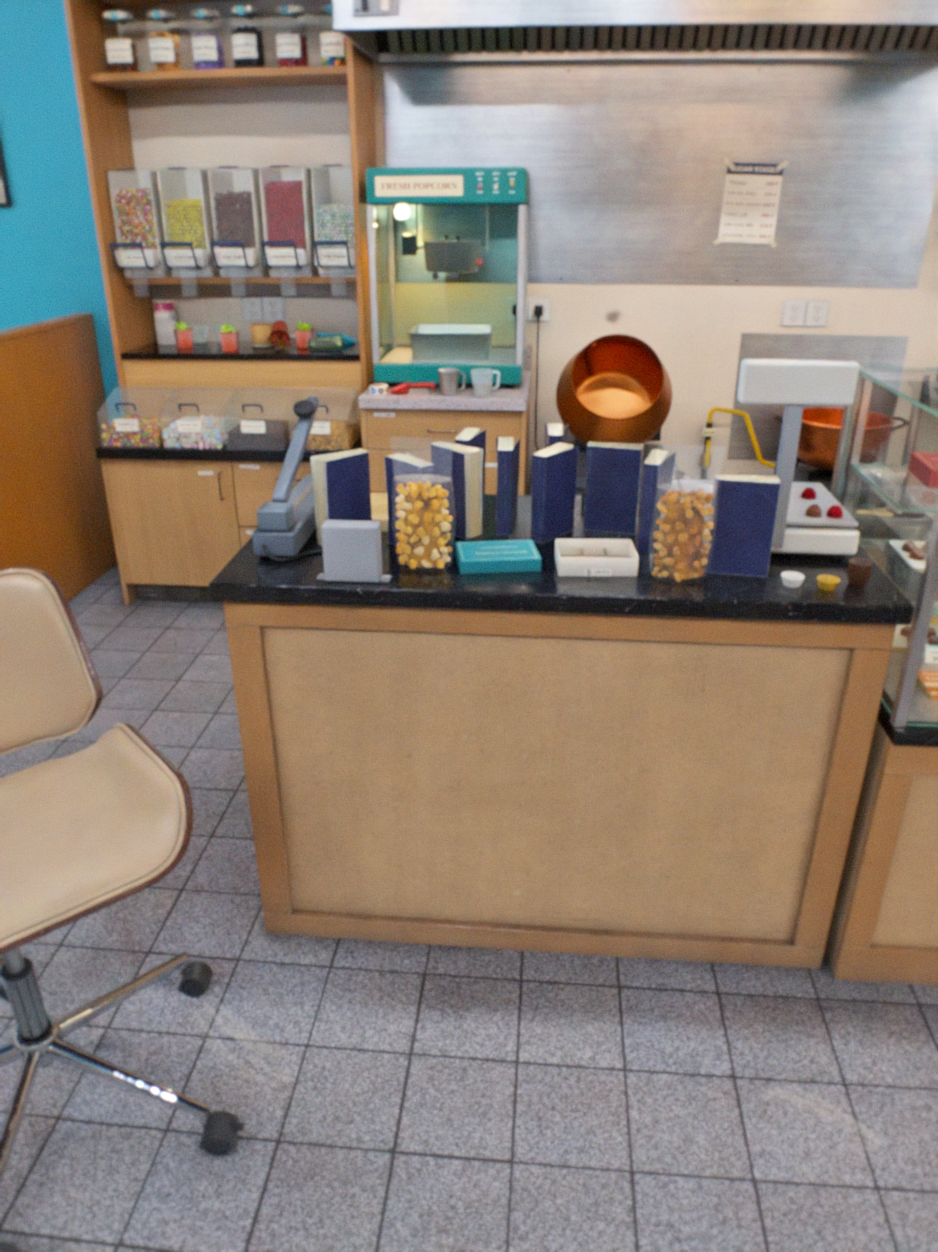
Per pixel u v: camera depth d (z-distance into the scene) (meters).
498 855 1.896
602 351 3.468
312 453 3.323
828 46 3.108
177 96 3.445
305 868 1.961
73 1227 1.423
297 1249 1.397
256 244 3.392
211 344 3.715
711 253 3.505
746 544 1.641
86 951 1.972
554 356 3.728
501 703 1.742
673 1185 1.490
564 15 2.601
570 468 1.825
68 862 1.356
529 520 1.957
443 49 3.240
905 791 1.685
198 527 3.515
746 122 3.305
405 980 1.901
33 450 3.421
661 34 3.119
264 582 1.640
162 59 3.185
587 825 1.843
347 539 1.604
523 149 3.414
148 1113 1.613
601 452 1.825
